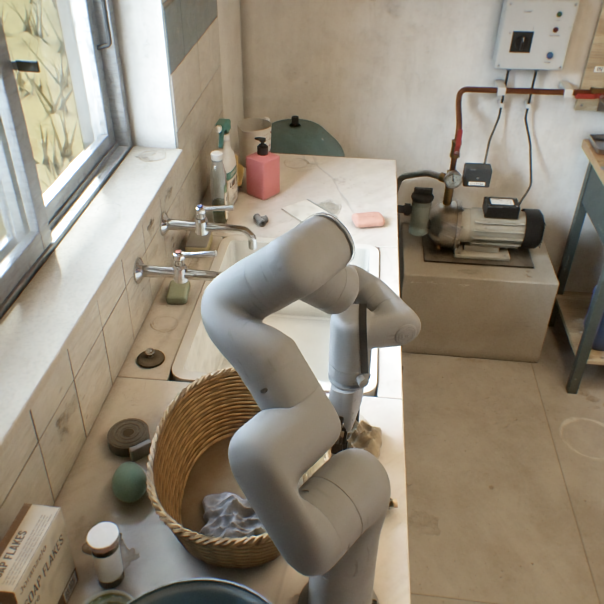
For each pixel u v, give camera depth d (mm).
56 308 1262
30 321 1230
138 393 1461
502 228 2763
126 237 1475
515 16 2506
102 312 1386
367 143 2913
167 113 1815
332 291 1061
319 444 870
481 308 2806
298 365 887
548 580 2120
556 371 2899
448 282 2752
